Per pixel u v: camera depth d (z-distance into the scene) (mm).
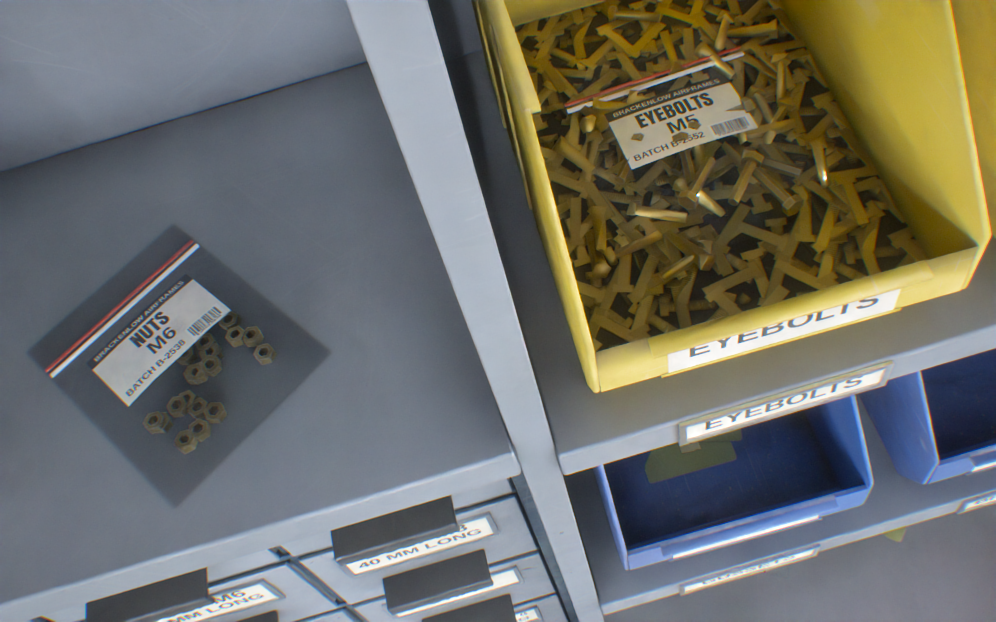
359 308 424
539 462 399
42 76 468
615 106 445
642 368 361
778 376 390
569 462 394
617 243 411
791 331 361
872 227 398
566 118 453
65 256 469
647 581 596
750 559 593
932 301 397
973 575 739
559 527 470
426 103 217
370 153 472
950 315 392
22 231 483
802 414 632
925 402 534
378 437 389
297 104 499
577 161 434
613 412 394
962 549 750
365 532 475
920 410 540
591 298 402
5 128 488
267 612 567
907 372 401
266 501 382
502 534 554
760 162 409
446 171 238
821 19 425
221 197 473
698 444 632
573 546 499
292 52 492
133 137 506
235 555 390
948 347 390
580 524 622
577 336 373
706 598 763
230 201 471
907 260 388
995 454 545
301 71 504
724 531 547
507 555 587
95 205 484
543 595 675
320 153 478
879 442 618
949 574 742
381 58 204
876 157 408
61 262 468
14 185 502
